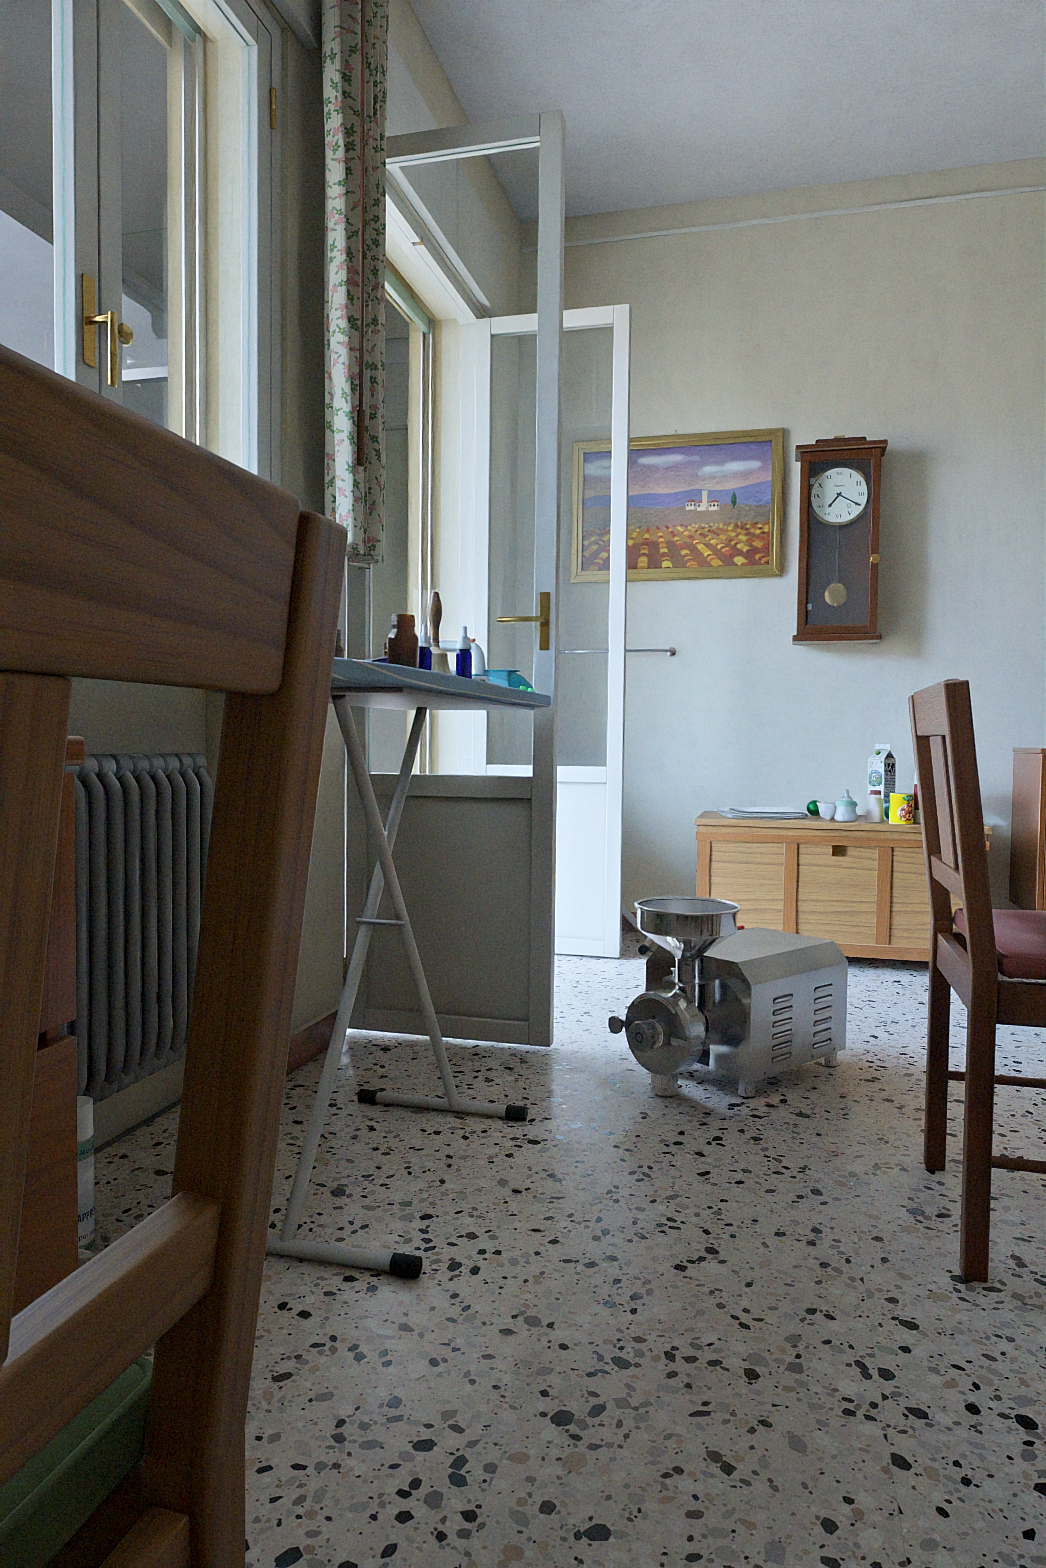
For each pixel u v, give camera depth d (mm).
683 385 3836
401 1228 1533
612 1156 1809
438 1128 1930
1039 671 3554
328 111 2131
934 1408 1131
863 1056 2409
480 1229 1533
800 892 3350
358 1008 2541
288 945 418
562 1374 1184
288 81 2141
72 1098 831
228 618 347
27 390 246
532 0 2780
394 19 2693
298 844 413
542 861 2401
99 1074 1644
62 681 280
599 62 3031
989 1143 1387
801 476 3606
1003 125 3315
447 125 3120
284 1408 1118
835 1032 2302
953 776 1382
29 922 281
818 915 3338
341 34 2154
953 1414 1121
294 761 399
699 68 3052
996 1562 918
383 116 2297
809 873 3340
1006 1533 952
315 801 423
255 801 400
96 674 289
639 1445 1066
